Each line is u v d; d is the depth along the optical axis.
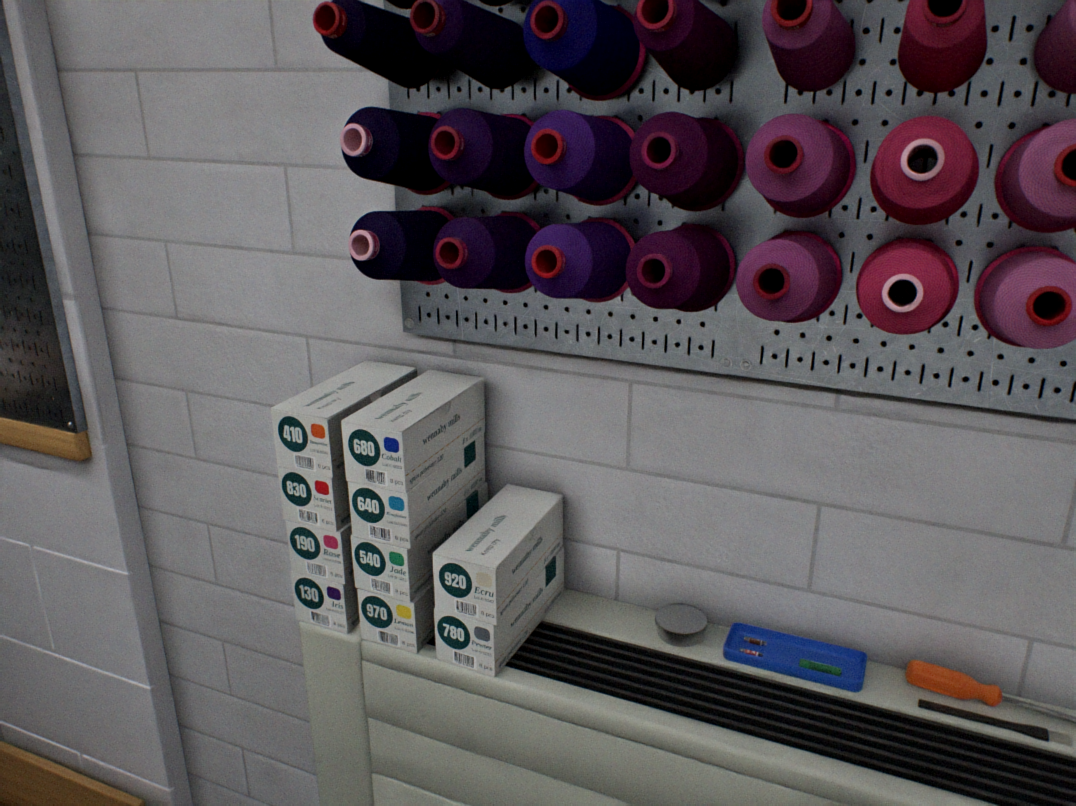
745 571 1.019
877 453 0.911
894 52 0.768
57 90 1.195
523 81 0.912
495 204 0.971
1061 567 0.874
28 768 1.643
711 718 0.904
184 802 1.630
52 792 1.636
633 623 1.058
